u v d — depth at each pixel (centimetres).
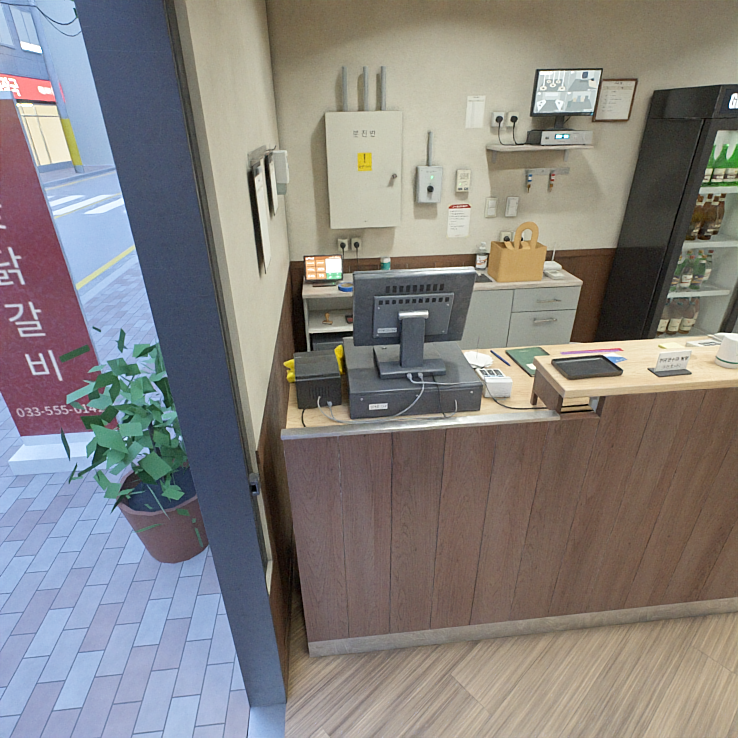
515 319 302.1
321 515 140.2
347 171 277.0
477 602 167.5
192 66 88.3
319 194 291.9
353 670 169.8
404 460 133.3
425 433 129.5
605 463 141.6
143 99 74.8
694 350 147.3
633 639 178.3
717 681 164.6
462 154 289.1
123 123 76.0
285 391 227.7
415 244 312.7
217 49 109.9
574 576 166.0
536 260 290.2
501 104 278.2
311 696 162.3
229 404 102.7
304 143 277.6
